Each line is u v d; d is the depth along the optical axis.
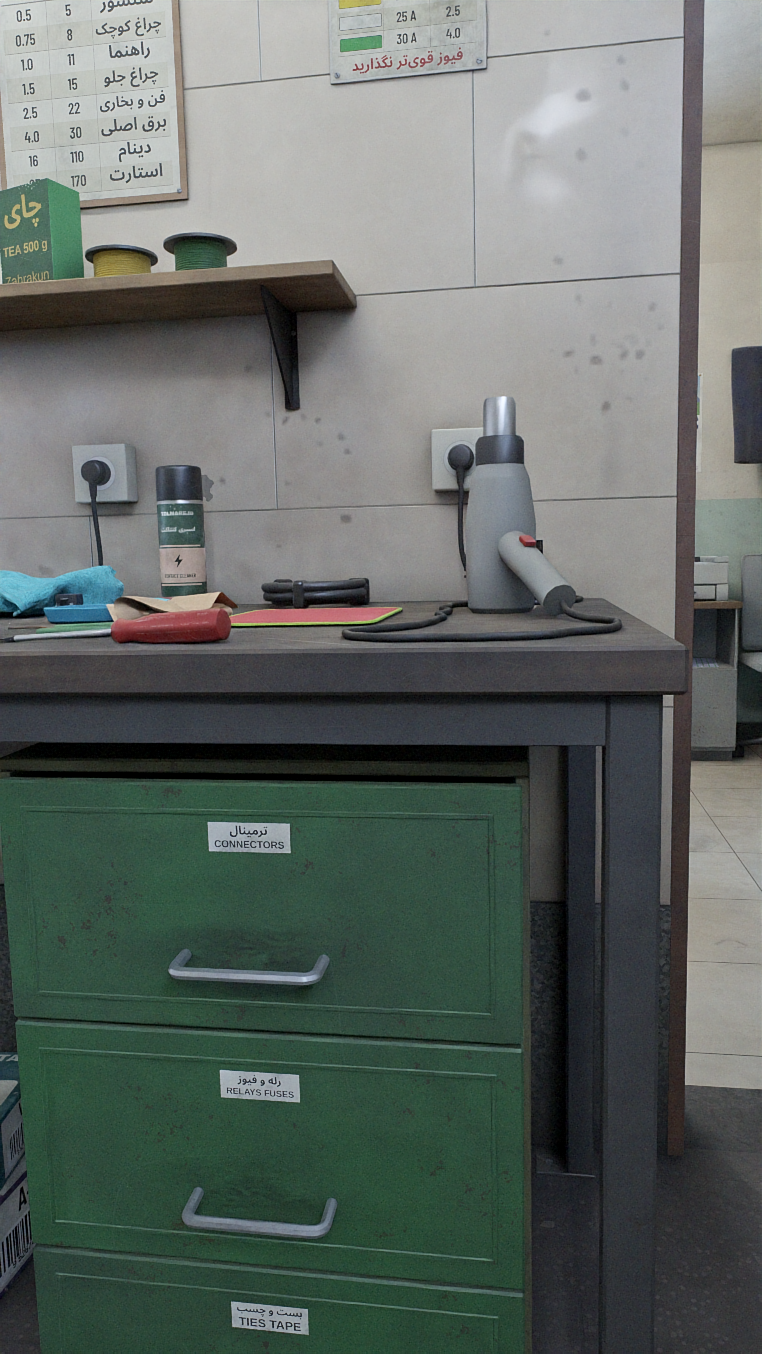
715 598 3.998
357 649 0.686
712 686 4.010
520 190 1.290
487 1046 0.767
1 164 1.390
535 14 1.259
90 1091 0.825
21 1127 1.258
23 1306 1.173
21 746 1.513
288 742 0.716
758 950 2.156
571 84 1.263
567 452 1.325
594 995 1.355
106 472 1.373
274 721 0.716
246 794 0.767
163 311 1.333
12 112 1.377
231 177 1.347
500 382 1.327
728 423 4.274
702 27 1.230
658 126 1.254
